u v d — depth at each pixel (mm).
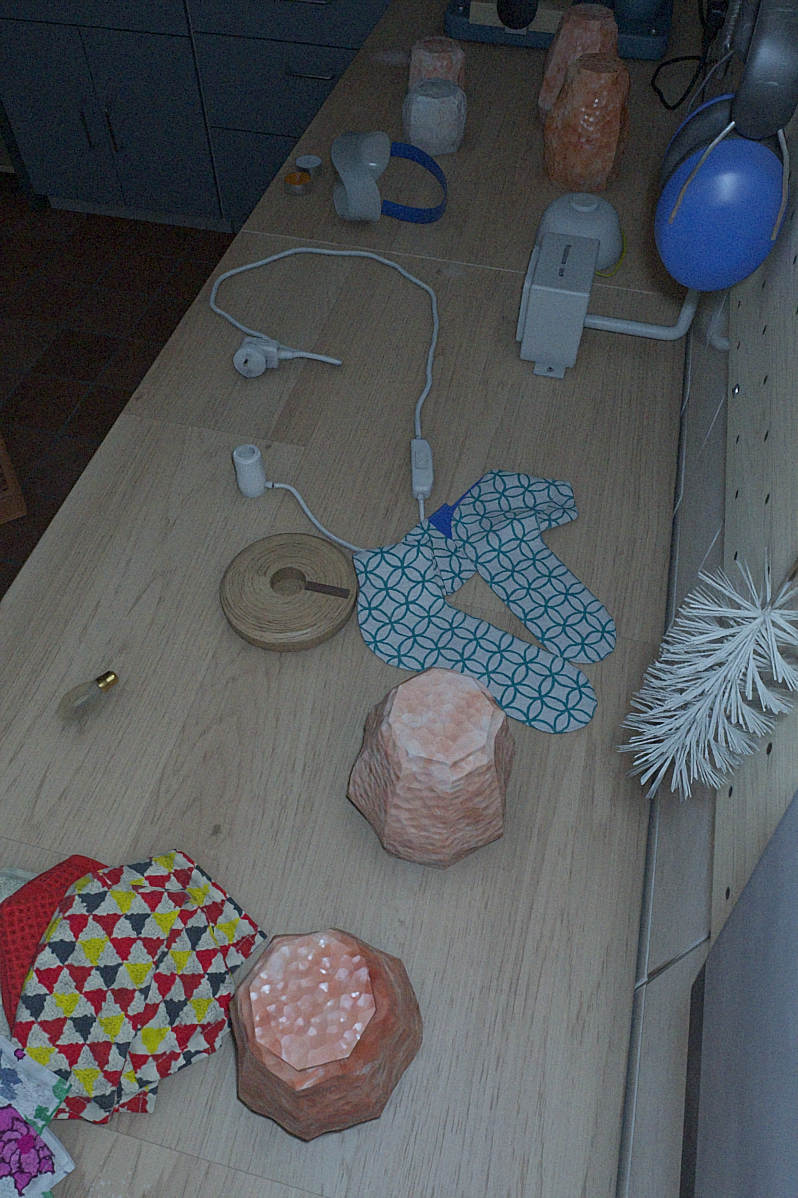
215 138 2363
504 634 734
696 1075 265
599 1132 521
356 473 846
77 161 2529
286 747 672
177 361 944
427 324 987
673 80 1376
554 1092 534
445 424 889
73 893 544
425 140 1202
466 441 875
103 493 827
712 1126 221
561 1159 513
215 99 2269
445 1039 551
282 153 2352
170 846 624
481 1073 540
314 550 758
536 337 919
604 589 766
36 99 2392
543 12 1360
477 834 579
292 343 964
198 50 2171
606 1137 520
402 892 607
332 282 1033
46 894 558
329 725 684
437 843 564
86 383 2259
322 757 667
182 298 2479
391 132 1257
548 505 817
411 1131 521
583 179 1144
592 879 614
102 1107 504
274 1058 417
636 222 1121
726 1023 219
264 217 1117
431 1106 529
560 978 574
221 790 650
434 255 1069
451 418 894
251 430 881
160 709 690
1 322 2408
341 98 1320
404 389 920
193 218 2667
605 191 1166
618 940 589
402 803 541
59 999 516
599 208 1035
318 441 872
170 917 544
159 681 706
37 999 513
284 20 2061
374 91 1336
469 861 621
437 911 599
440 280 1038
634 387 927
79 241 2650
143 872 586
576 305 874
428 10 1532
